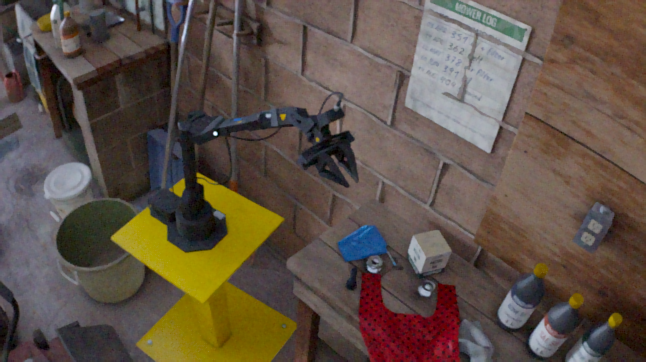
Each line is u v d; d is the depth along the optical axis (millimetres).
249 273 2299
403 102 1397
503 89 1139
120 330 1949
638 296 1029
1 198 2426
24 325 1841
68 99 2920
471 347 1107
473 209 1390
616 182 968
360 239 1395
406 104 1385
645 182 911
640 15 761
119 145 2318
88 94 2014
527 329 1219
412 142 1443
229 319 1933
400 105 1411
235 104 1921
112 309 2024
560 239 1148
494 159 1260
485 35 1102
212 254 1459
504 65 1106
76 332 1708
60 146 2861
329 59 1528
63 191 2191
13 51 3314
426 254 1273
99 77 2014
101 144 2220
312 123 1055
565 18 891
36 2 2856
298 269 1309
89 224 2130
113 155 2317
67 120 2809
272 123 1113
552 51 950
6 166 2646
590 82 917
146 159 2516
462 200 1405
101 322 1960
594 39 865
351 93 1530
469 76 1192
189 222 1439
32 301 1955
